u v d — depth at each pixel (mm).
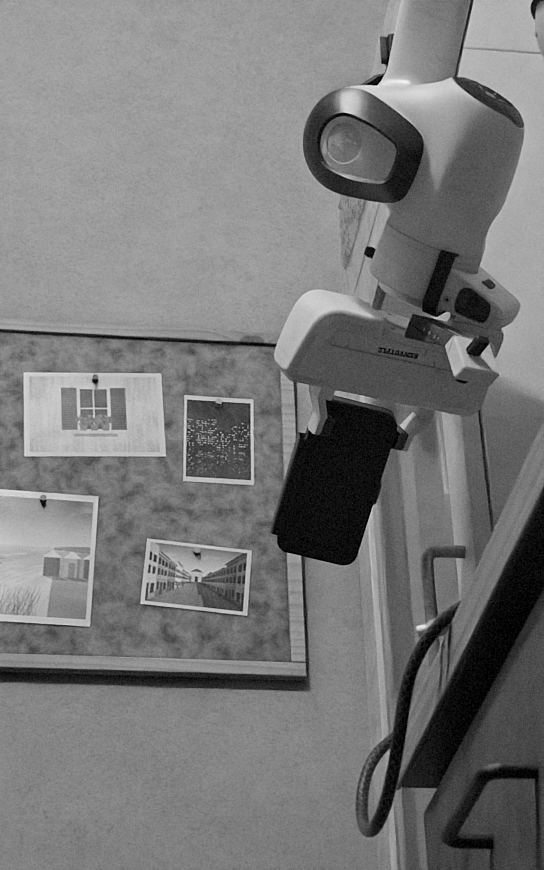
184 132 2649
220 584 2238
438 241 1527
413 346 1590
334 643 2229
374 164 1524
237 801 2101
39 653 2158
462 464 1697
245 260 2535
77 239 2516
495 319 1531
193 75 2712
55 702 2138
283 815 2099
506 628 1237
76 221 2533
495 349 1637
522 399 1731
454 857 1325
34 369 2376
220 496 2308
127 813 2076
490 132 1501
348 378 1576
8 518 2249
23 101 2640
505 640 1252
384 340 1577
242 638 2204
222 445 2349
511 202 1865
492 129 1501
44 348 2396
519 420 1718
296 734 2156
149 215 2556
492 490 1671
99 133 2626
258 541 2280
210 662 2174
